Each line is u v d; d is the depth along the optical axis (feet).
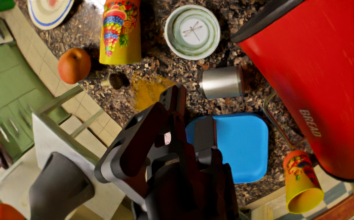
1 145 3.278
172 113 0.451
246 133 1.266
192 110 1.311
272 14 0.554
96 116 3.877
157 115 0.392
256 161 1.338
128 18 0.961
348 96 0.535
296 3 0.469
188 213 0.340
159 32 1.143
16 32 5.216
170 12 1.071
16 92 4.534
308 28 0.507
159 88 1.305
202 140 0.606
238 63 1.097
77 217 5.349
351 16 0.382
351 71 0.478
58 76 5.376
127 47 1.016
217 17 1.015
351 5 0.362
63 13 1.179
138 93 1.368
